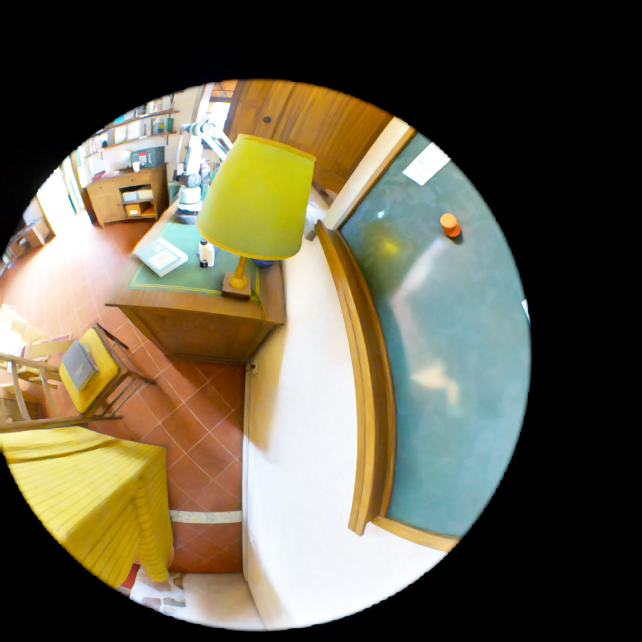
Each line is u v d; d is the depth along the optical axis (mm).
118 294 394
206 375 1141
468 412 59
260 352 890
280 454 478
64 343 609
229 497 899
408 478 101
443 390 92
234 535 779
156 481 554
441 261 85
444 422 83
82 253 1028
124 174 639
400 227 127
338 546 144
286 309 572
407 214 108
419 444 104
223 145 875
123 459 456
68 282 902
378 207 152
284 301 599
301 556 210
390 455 132
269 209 191
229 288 483
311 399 361
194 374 1117
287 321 554
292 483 368
